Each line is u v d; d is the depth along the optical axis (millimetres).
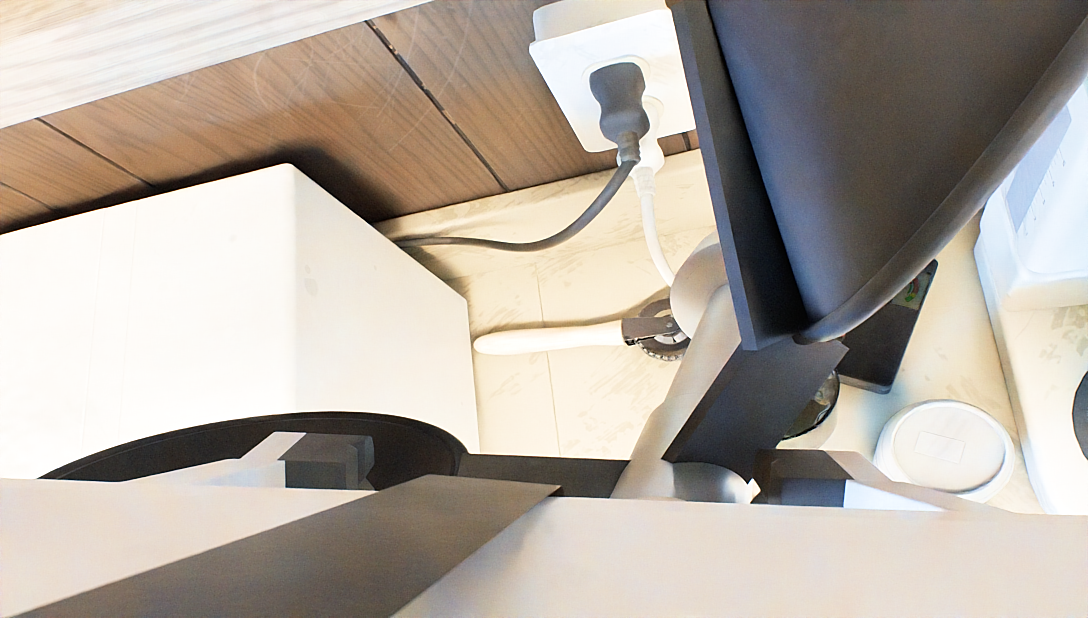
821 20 101
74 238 494
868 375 559
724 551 71
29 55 147
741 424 134
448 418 592
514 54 466
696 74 120
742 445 137
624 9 414
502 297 693
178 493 81
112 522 74
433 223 617
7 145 504
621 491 131
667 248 664
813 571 68
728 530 75
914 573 68
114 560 66
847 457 126
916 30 90
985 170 81
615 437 624
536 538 72
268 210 457
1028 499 532
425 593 62
